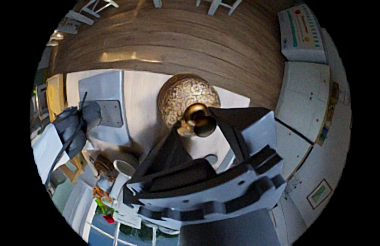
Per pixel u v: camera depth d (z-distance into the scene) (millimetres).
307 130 491
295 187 476
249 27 647
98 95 157
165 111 113
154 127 223
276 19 479
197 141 251
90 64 603
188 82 106
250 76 909
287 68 806
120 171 212
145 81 180
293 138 716
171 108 108
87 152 239
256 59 826
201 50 776
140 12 486
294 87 714
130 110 200
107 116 172
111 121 178
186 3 507
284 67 859
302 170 531
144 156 257
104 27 436
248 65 856
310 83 421
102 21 366
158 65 794
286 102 881
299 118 642
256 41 727
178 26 646
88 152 240
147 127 221
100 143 227
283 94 930
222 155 285
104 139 205
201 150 265
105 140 207
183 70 841
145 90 187
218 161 295
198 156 274
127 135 208
